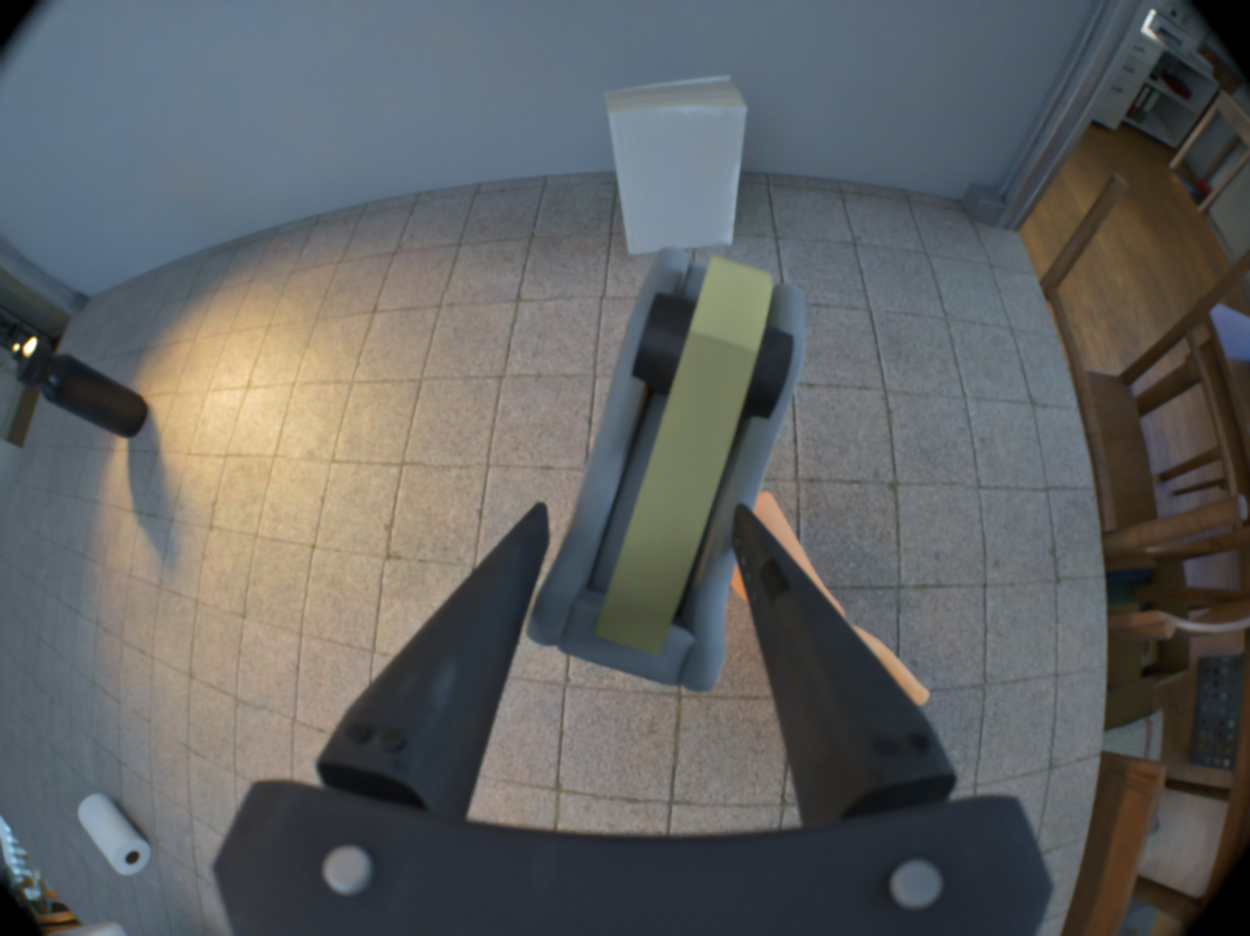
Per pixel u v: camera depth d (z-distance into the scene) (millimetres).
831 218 481
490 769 352
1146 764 256
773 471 403
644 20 342
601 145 498
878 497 384
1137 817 232
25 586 484
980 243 454
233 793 356
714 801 326
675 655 132
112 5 189
